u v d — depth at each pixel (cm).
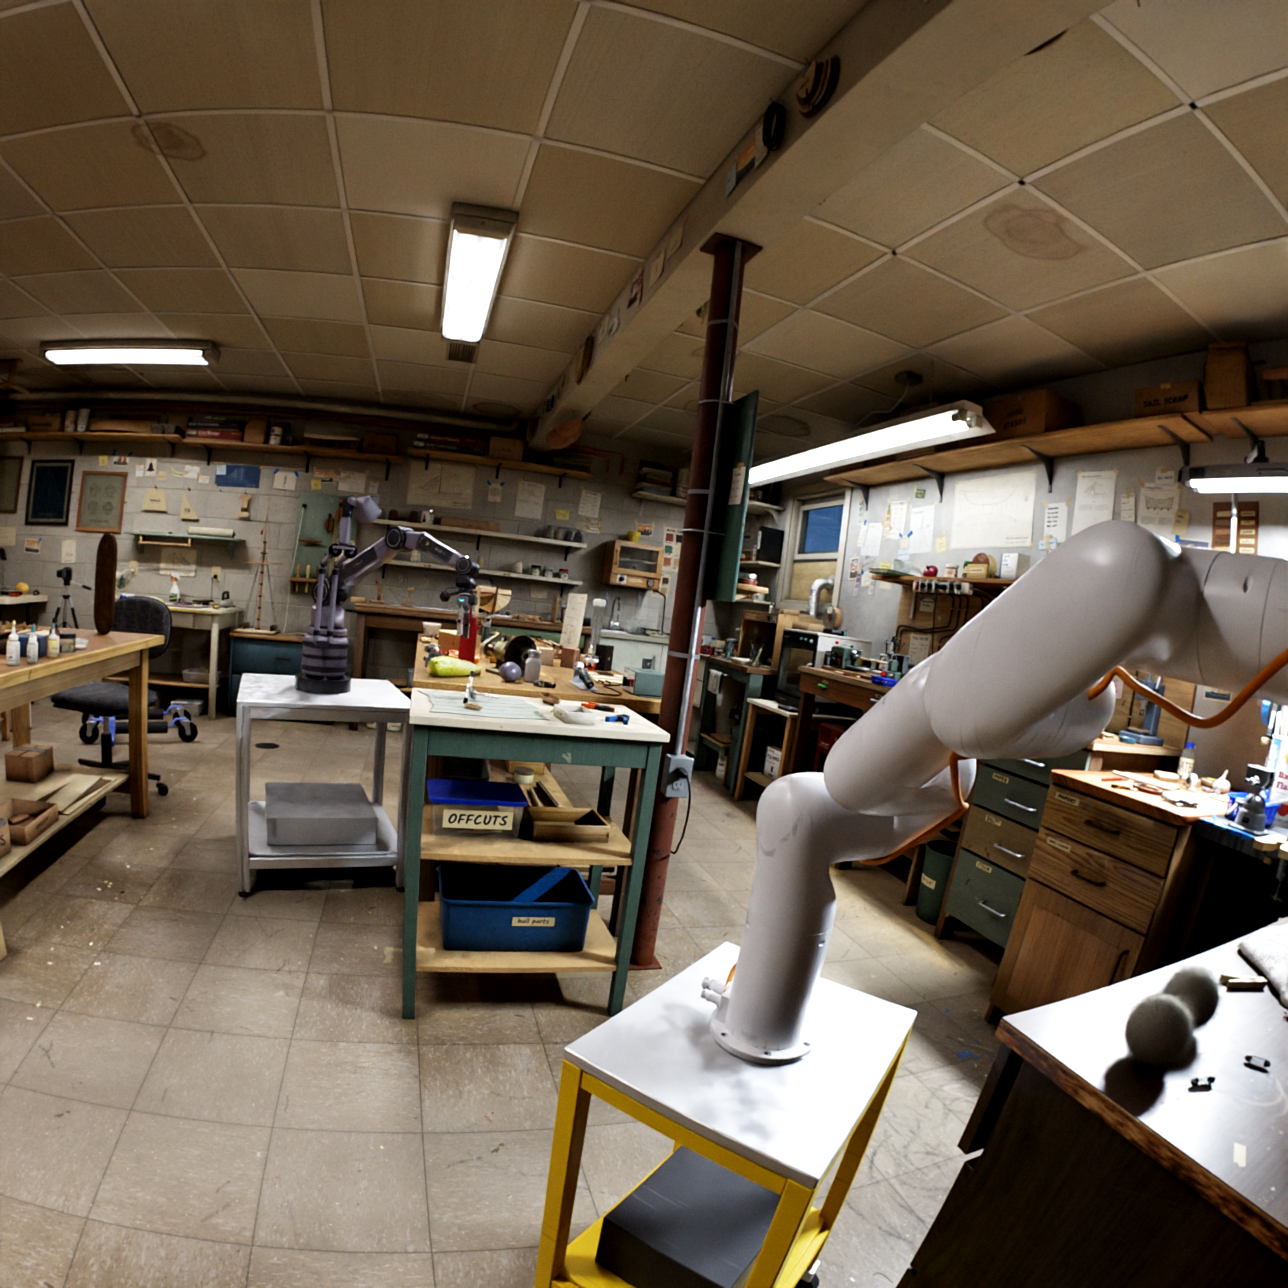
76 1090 102.8
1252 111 63.4
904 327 244.8
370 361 376.0
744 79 121.1
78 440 411.4
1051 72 86.9
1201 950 143.7
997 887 209.9
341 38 108.4
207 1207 87.7
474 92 134.8
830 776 61.4
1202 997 47.1
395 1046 146.7
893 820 68.0
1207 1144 33.0
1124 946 135.9
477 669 205.3
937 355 263.8
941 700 41.8
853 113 103.8
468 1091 135.6
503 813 166.8
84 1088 104.3
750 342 294.4
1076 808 157.4
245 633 445.4
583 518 534.0
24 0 58.7
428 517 490.6
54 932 154.1
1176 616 29.5
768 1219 74.0
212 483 455.1
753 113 134.1
